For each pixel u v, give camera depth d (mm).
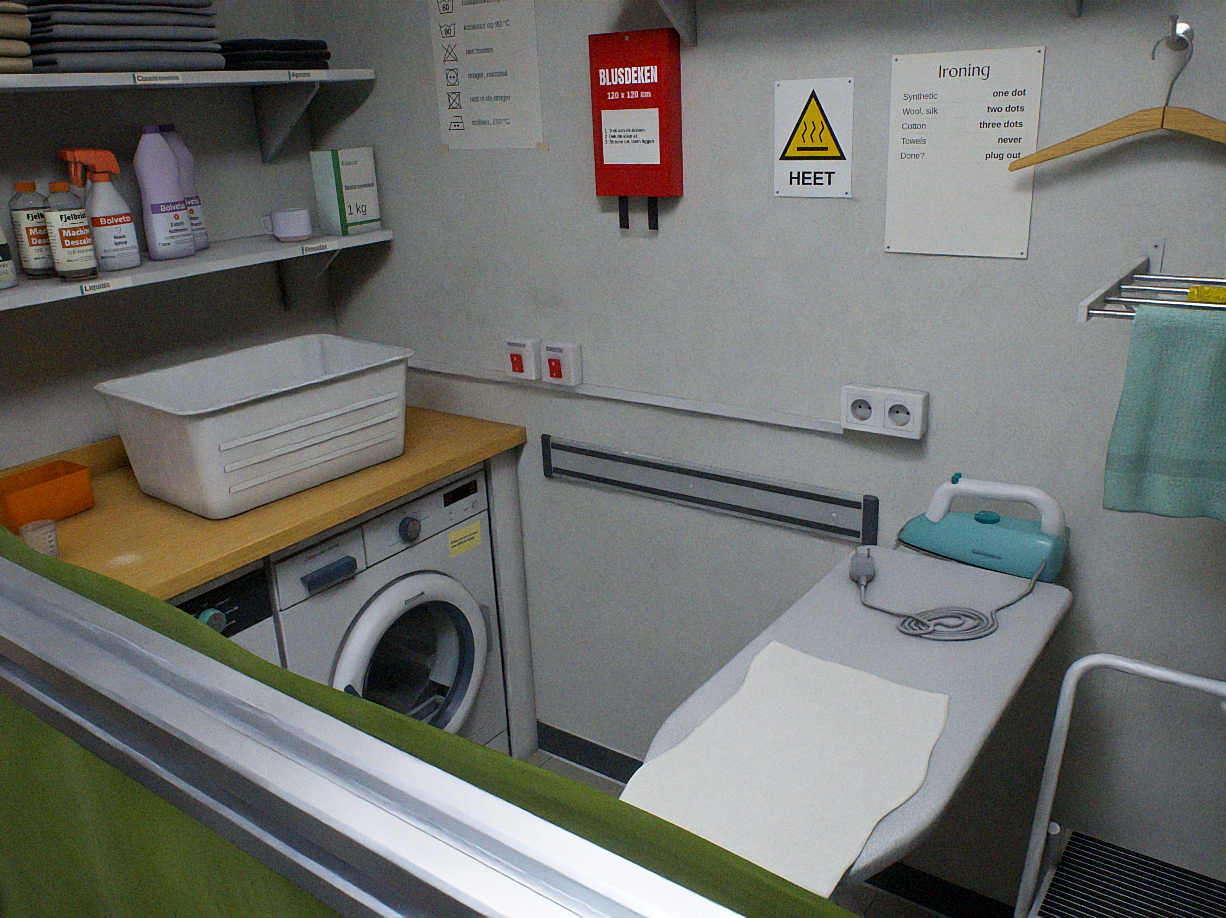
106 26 1869
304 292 2534
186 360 2402
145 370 2324
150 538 1904
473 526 2426
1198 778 1760
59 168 2103
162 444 1974
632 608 2416
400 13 2292
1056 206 1624
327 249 2321
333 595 2109
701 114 1936
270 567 1978
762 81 1846
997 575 1671
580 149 2119
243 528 1928
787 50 1803
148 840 426
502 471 2457
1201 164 1494
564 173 2160
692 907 212
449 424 2487
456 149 2313
